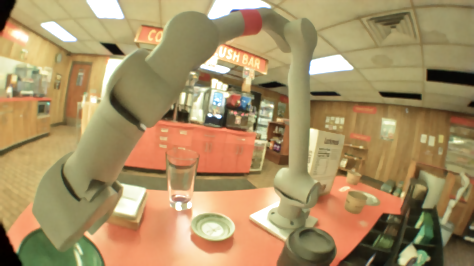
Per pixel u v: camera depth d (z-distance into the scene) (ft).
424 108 7.317
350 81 9.140
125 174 5.665
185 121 7.276
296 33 0.778
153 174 6.749
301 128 0.984
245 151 9.169
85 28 4.141
